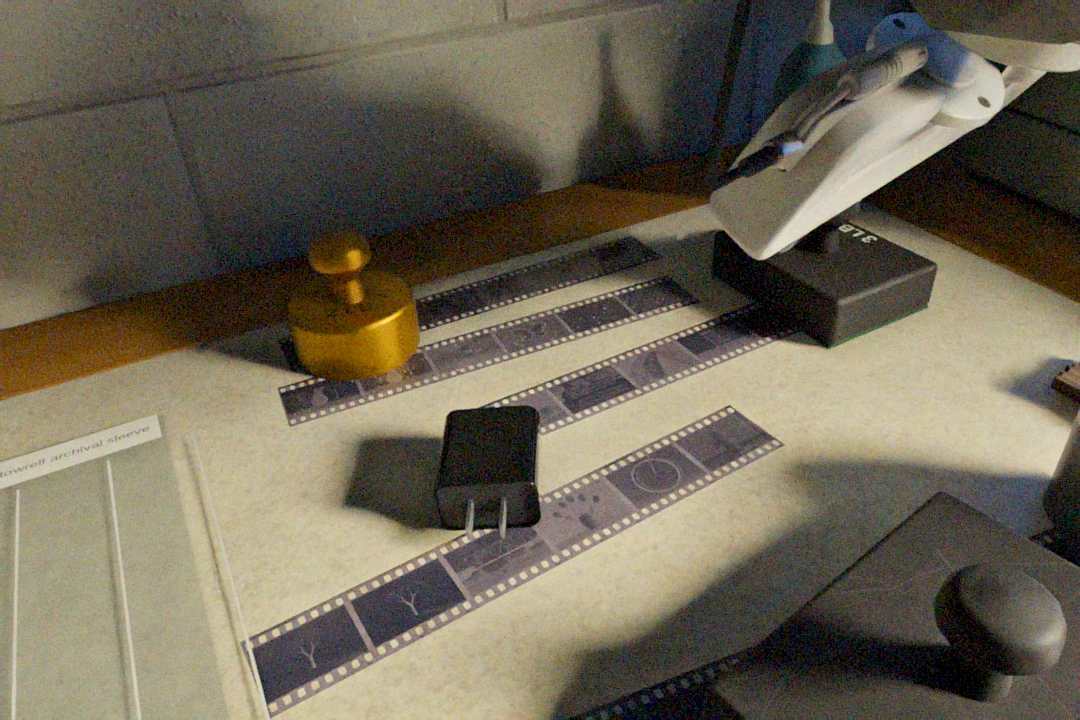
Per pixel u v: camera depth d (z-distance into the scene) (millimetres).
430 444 370
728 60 257
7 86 424
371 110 513
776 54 628
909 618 247
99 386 423
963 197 544
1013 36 192
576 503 334
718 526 319
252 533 331
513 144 568
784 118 314
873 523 316
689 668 269
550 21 535
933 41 353
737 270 456
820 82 311
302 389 410
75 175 458
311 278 505
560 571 306
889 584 258
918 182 568
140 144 465
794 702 227
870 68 292
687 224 536
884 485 332
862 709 224
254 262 528
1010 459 340
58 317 483
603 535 319
